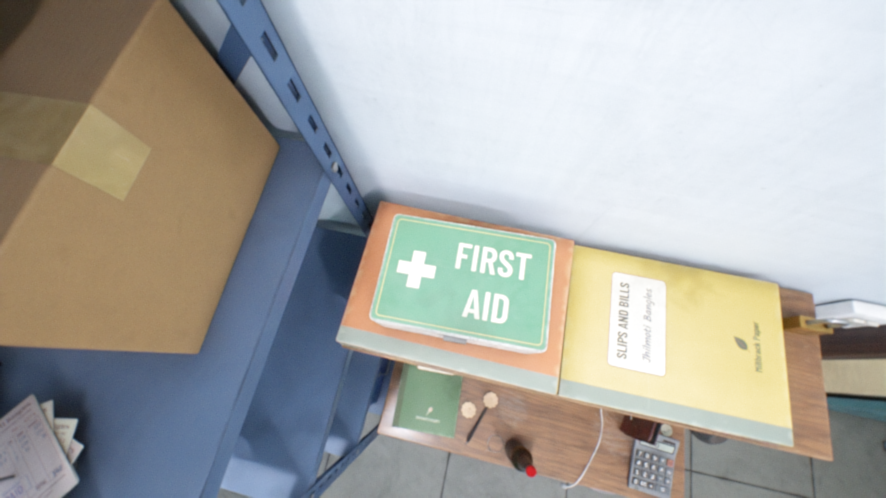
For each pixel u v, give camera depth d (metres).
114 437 0.338
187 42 0.286
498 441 1.063
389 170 0.528
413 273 0.471
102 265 0.248
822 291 0.586
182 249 0.318
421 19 0.279
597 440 1.058
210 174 0.336
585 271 0.573
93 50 0.239
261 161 0.411
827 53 0.232
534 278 0.466
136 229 0.270
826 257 0.480
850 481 1.632
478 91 0.338
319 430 0.660
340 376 0.692
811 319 0.535
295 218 0.413
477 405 1.097
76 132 0.217
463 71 0.319
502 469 1.683
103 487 0.323
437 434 1.051
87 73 0.232
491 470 1.682
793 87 0.261
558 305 0.537
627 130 0.342
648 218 0.491
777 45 0.236
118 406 0.347
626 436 1.060
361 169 0.545
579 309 0.553
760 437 0.487
